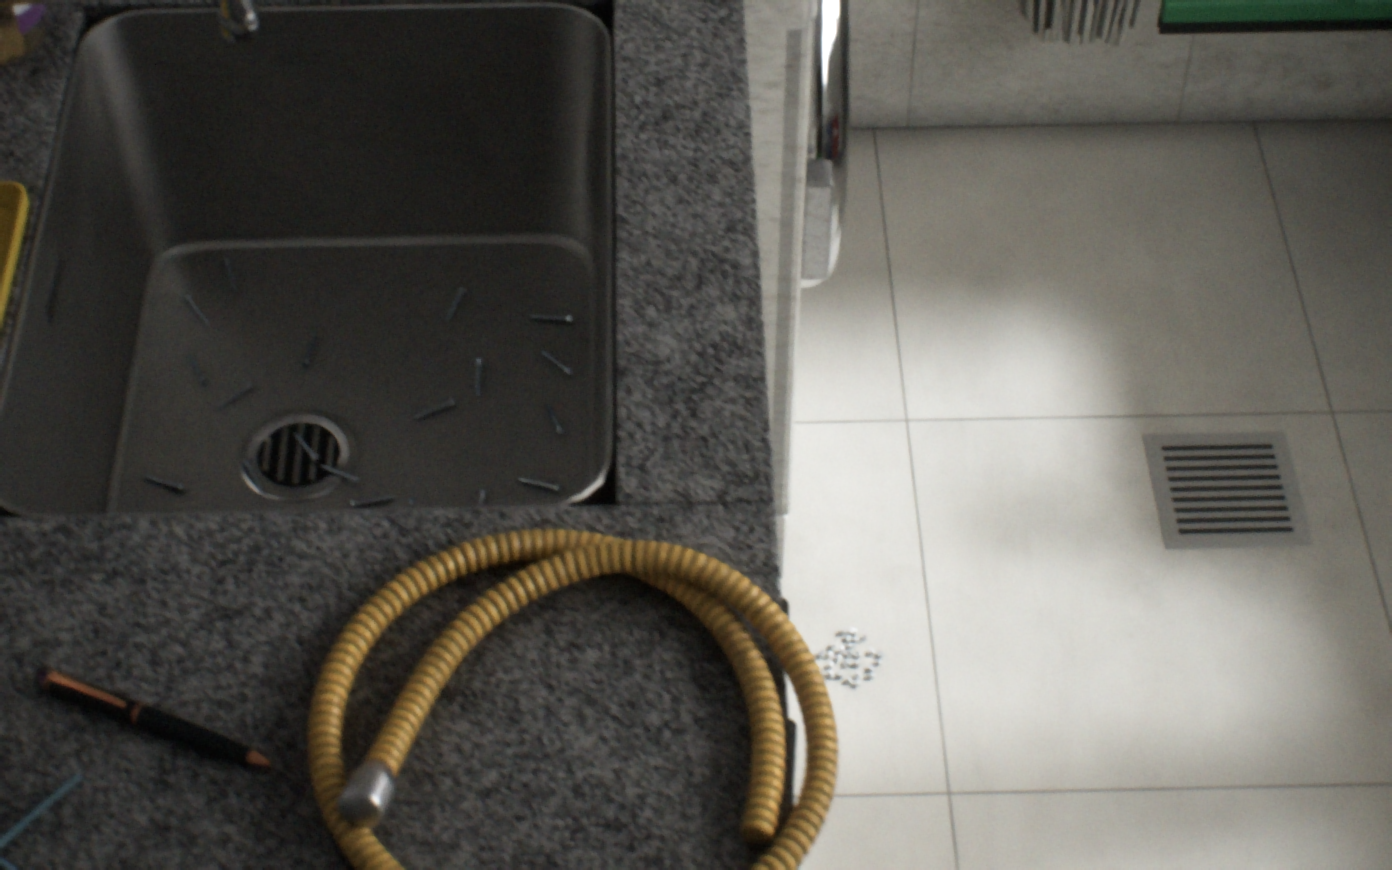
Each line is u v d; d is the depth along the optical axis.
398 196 1.832
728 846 1.249
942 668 2.379
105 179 1.730
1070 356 2.660
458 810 1.264
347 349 1.782
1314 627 2.412
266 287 1.826
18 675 1.323
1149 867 2.228
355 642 1.317
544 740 1.293
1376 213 2.811
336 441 1.721
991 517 2.508
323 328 1.797
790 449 2.293
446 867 1.241
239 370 1.769
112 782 1.276
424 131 1.790
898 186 2.844
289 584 1.364
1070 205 2.822
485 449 1.717
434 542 1.384
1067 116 2.907
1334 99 2.897
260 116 1.777
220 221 1.844
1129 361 2.655
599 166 1.776
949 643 2.400
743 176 1.590
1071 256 2.765
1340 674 2.373
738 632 1.320
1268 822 2.260
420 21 1.723
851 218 2.808
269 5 1.717
